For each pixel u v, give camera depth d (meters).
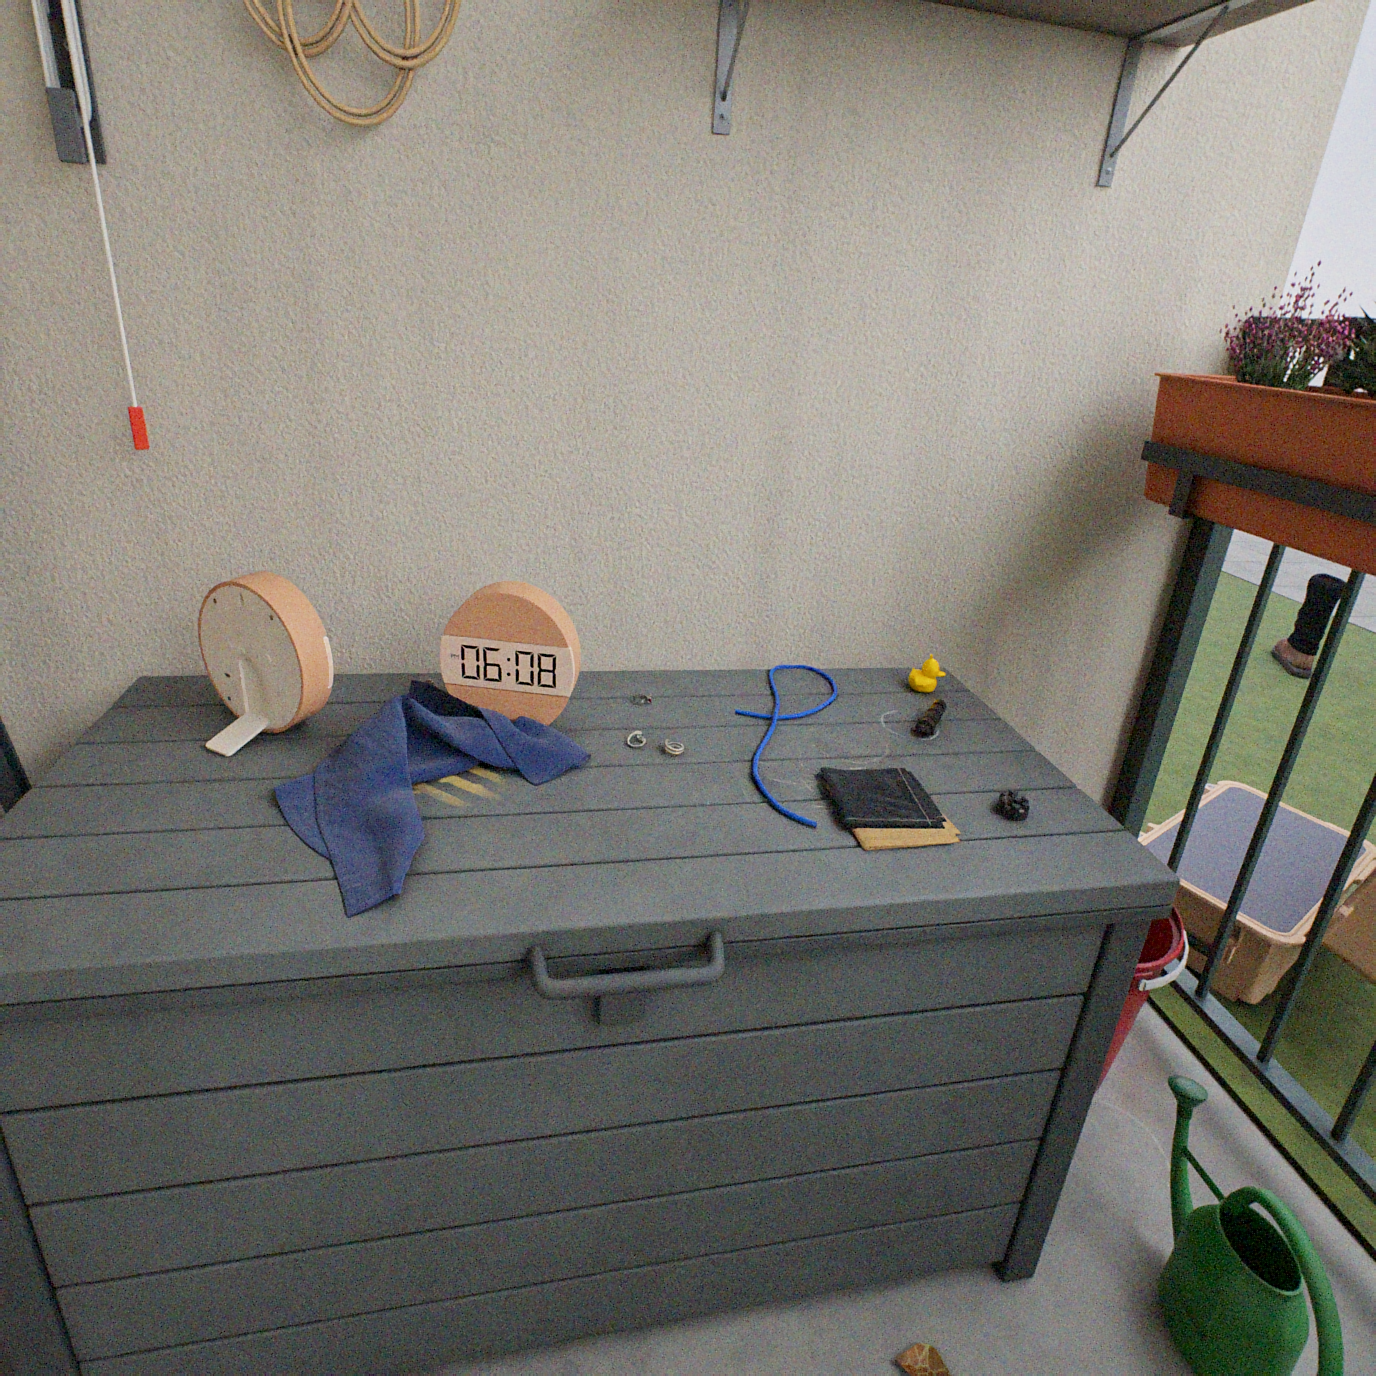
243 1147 0.660
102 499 0.917
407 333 0.919
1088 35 0.950
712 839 0.739
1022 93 0.958
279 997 0.594
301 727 0.861
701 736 0.913
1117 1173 1.090
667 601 1.100
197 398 0.900
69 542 0.926
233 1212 0.683
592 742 0.881
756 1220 0.826
